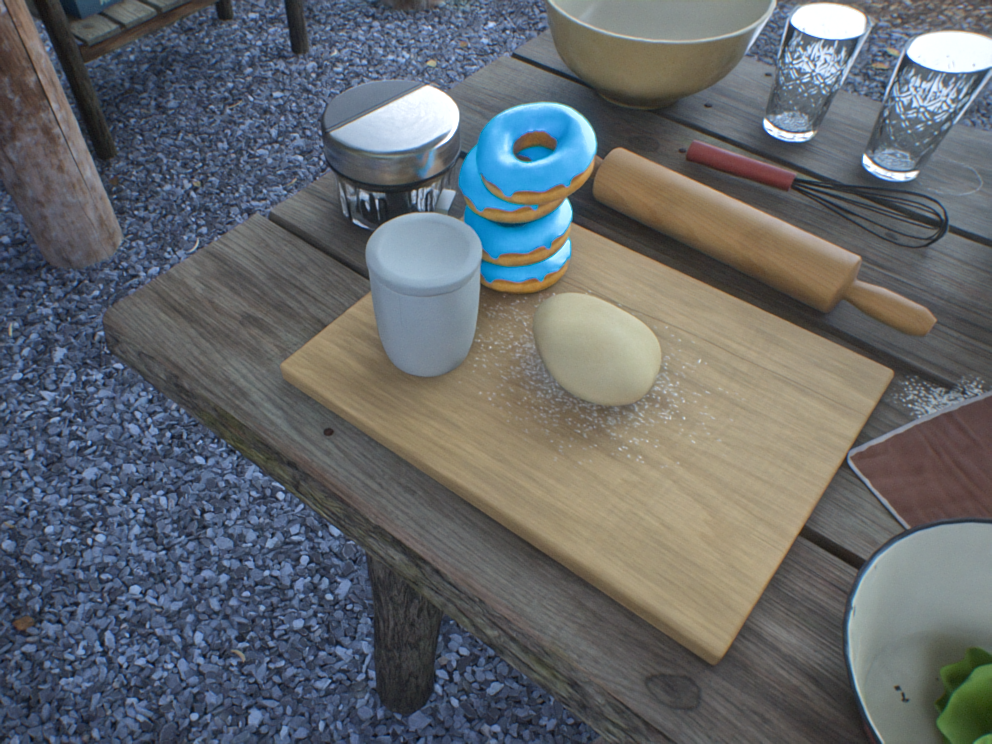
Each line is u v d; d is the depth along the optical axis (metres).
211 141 2.272
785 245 0.701
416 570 0.595
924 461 0.617
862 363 0.656
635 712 0.511
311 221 0.819
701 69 0.832
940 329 0.707
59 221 1.821
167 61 2.536
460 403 0.639
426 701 1.252
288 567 1.418
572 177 0.605
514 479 0.592
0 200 2.104
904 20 2.584
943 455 0.620
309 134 2.271
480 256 0.588
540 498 0.581
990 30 2.507
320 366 0.667
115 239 1.955
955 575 0.510
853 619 0.463
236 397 0.674
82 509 1.510
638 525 0.566
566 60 0.892
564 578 0.564
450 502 0.605
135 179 2.148
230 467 1.555
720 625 0.519
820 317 0.719
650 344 0.632
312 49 2.572
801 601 0.550
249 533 1.458
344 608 1.391
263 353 0.706
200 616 1.360
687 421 0.623
